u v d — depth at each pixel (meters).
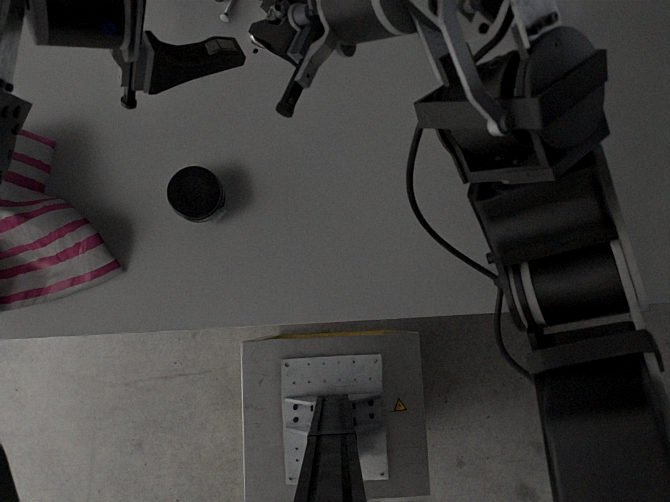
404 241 0.644
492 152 0.307
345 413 0.699
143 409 1.339
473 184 0.309
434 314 0.631
